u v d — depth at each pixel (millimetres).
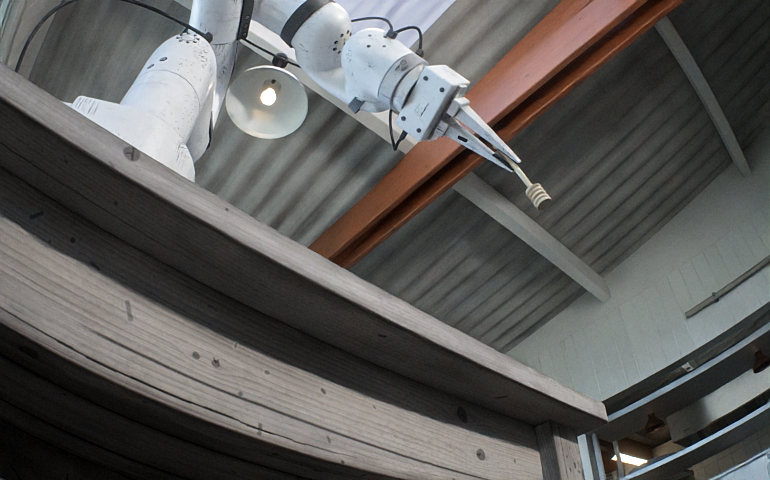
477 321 3443
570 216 2982
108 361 259
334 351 402
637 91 2463
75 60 1948
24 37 1530
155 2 1882
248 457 604
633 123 2585
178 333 308
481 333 3537
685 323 2706
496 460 467
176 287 326
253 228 335
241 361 333
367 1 2053
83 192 281
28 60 1765
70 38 1863
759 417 2070
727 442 2292
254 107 1840
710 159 2846
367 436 375
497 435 491
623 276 3243
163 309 309
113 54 1966
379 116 2231
